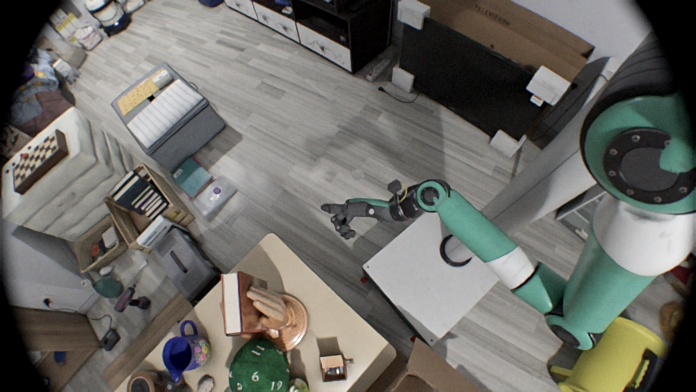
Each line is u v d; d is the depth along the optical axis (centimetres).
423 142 181.5
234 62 224.3
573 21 115.1
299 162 182.1
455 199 55.2
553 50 120.7
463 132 182.6
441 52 153.5
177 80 180.0
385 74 206.2
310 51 221.7
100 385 135.7
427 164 175.4
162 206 153.2
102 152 154.0
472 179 169.6
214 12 259.1
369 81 204.4
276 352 66.2
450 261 122.0
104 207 170.0
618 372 92.0
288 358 74.4
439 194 55.7
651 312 129.7
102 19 245.9
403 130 186.0
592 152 19.7
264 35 235.1
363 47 189.2
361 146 183.4
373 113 192.8
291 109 199.2
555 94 118.2
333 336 76.0
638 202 18.4
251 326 57.8
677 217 17.0
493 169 171.1
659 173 15.3
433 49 155.9
